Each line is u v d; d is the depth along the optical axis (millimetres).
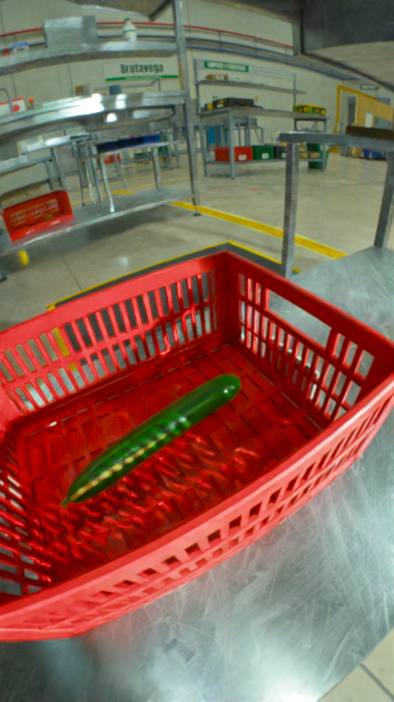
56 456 363
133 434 332
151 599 215
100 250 1434
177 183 3084
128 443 322
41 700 140
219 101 2555
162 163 6428
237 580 241
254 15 7373
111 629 206
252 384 437
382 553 235
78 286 1119
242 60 8652
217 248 1252
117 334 385
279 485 161
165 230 1574
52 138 3894
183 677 170
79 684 159
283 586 231
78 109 1052
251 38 8089
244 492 147
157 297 386
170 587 216
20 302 1085
